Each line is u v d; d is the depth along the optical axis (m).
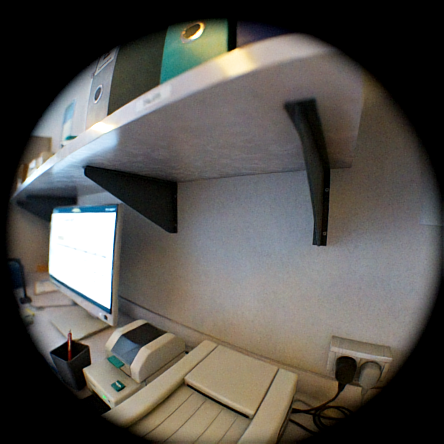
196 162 0.342
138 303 0.713
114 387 0.316
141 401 0.240
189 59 0.148
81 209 0.593
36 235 1.218
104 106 0.223
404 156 0.286
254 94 0.141
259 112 0.169
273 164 0.342
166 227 0.549
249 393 0.266
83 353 0.376
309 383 0.386
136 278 0.705
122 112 0.190
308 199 0.380
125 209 0.710
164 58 0.163
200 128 0.205
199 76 0.135
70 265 0.621
